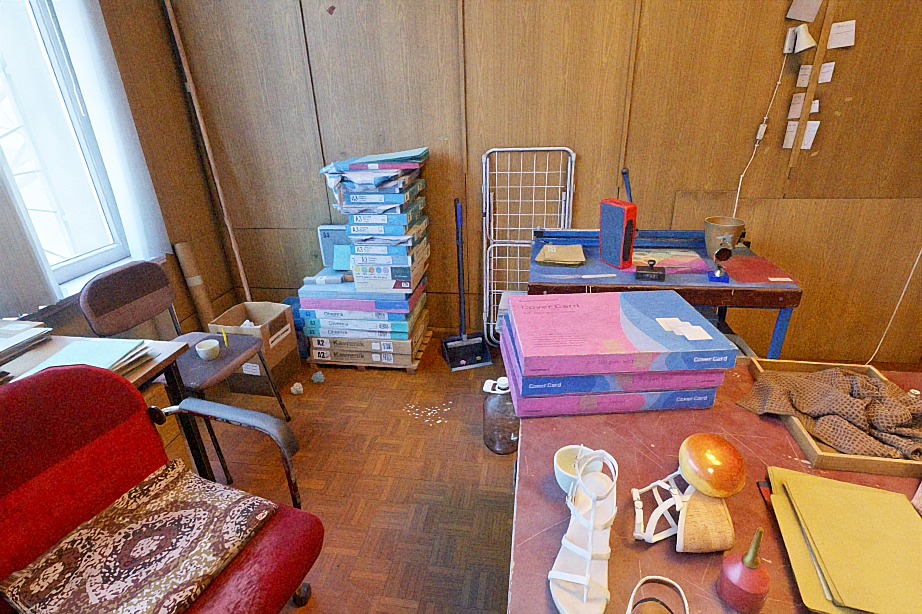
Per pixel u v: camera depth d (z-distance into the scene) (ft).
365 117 8.415
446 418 7.565
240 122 8.806
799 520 2.530
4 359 4.462
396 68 8.000
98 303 5.960
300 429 7.446
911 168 7.453
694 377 3.417
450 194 8.757
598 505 2.496
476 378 8.585
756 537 2.085
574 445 2.929
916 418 3.173
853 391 3.355
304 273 9.936
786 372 3.923
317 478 6.476
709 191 8.032
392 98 8.211
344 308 8.397
